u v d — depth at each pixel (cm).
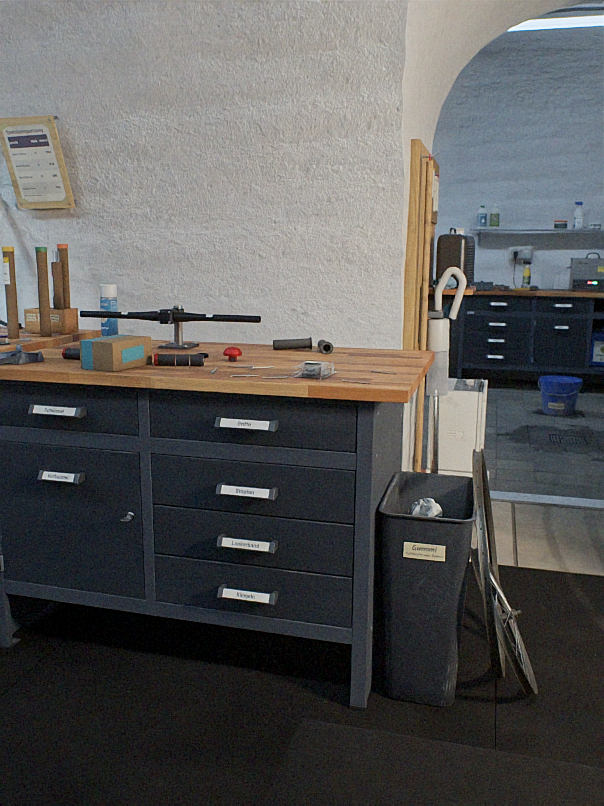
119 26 233.4
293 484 179.7
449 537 176.5
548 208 644.9
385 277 257.9
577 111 579.2
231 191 258.8
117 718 182.5
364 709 185.9
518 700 190.9
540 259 657.6
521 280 665.8
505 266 667.0
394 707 187.9
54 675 200.8
